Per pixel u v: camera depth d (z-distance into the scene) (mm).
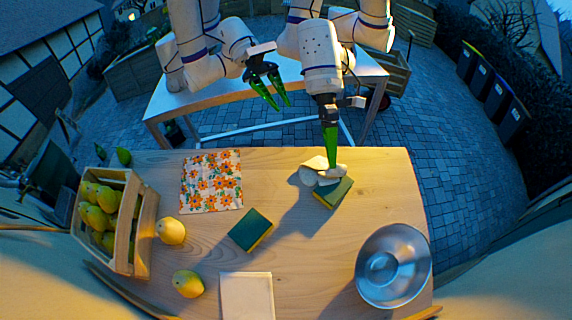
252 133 1760
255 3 3871
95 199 331
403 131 1796
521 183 1319
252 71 522
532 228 323
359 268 411
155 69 2017
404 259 418
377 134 1764
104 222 325
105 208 330
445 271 934
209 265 428
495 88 1728
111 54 2574
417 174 1516
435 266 1042
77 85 2206
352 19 724
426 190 1425
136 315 213
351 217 511
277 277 422
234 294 384
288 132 1765
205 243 462
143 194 447
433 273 1011
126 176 380
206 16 583
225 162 608
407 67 1479
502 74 1671
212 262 434
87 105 2503
